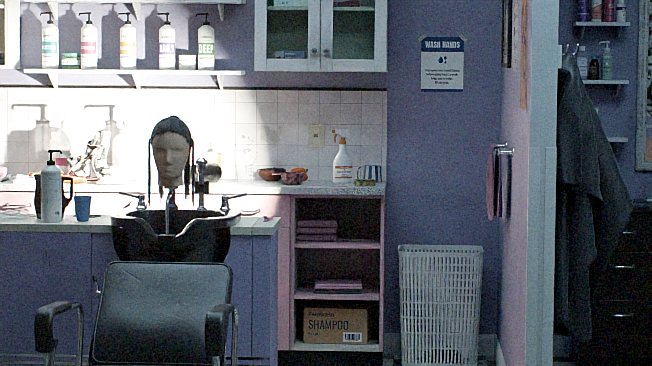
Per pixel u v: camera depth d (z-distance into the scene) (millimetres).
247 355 6750
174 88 8731
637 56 8611
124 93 8750
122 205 8319
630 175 8660
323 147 8714
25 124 8789
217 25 8707
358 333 8418
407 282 8366
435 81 8671
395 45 8669
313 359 8396
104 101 8759
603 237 6745
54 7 8661
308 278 8772
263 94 8714
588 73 8630
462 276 8348
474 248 8643
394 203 8733
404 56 8671
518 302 7045
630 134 8644
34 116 8784
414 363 8411
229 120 8734
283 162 8736
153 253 6632
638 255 8284
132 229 6661
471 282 8349
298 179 8374
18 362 6785
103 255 6747
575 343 8534
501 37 8283
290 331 8346
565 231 6673
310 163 8730
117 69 8720
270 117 8722
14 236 6747
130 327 6225
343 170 8561
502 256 8308
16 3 8668
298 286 8665
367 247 8297
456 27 8646
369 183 8343
